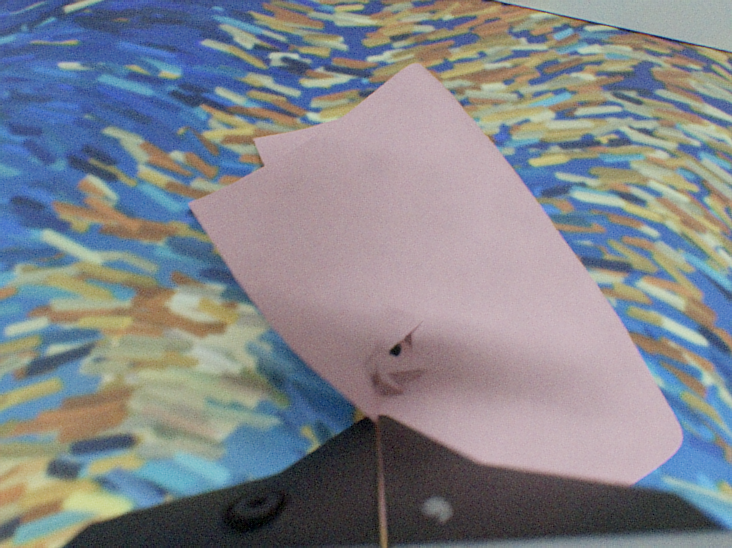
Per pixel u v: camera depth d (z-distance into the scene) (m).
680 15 0.203
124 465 0.121
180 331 0.138
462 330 0.111
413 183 0.131
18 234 0.147
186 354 0.135
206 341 0.137
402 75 0.155
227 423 0.128
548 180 0.174
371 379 0.083
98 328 0.136
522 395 0.113
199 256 0.149
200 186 0.161
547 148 0.181
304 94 0.183
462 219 0.125
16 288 0.139
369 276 0.101
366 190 0.129
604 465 0.112
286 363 0.136
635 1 0.201
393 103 0.151
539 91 0.195
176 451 0.124
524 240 0.125
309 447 0.127
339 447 0.059
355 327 0.087
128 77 0.180
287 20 0.201
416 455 0.053
